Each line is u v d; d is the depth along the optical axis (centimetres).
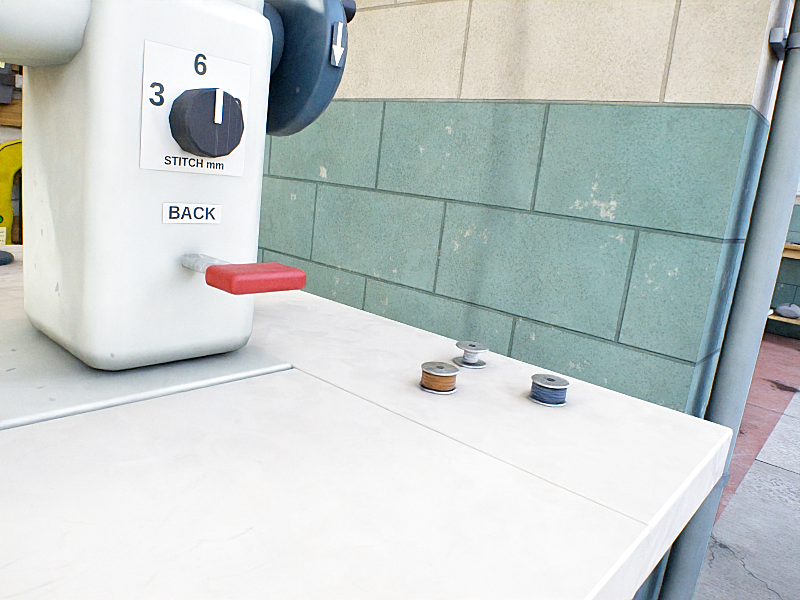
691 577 115.1
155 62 32.4
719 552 165.7
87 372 35.8
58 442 27.6
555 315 121.5
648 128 106.2
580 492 28.9
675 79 102.3
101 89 31.2
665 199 105.4
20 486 23.7
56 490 23.8
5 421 28.5
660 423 39.4
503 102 125.0
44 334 41.7
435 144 137.6
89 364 35.2
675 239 104.9
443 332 140.8
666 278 106.5
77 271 34.1
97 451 27.3
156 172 34.0
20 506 22.4
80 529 21.5
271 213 179.7
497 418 37.1
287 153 172.4
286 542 22.4
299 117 44.6
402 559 22.2
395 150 145.6
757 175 110.7
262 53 37.6
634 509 27.8
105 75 31.1
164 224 35.1
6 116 230.5
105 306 33.9
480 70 128.0
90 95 31.5
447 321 139.7
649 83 105.3
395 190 146.7
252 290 30.7
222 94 33.5
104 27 30.5
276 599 19.3
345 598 19.8
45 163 36.2
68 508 22.7
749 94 95.0
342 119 156.6
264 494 25.5
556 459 32.3
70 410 30.8
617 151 110.2
